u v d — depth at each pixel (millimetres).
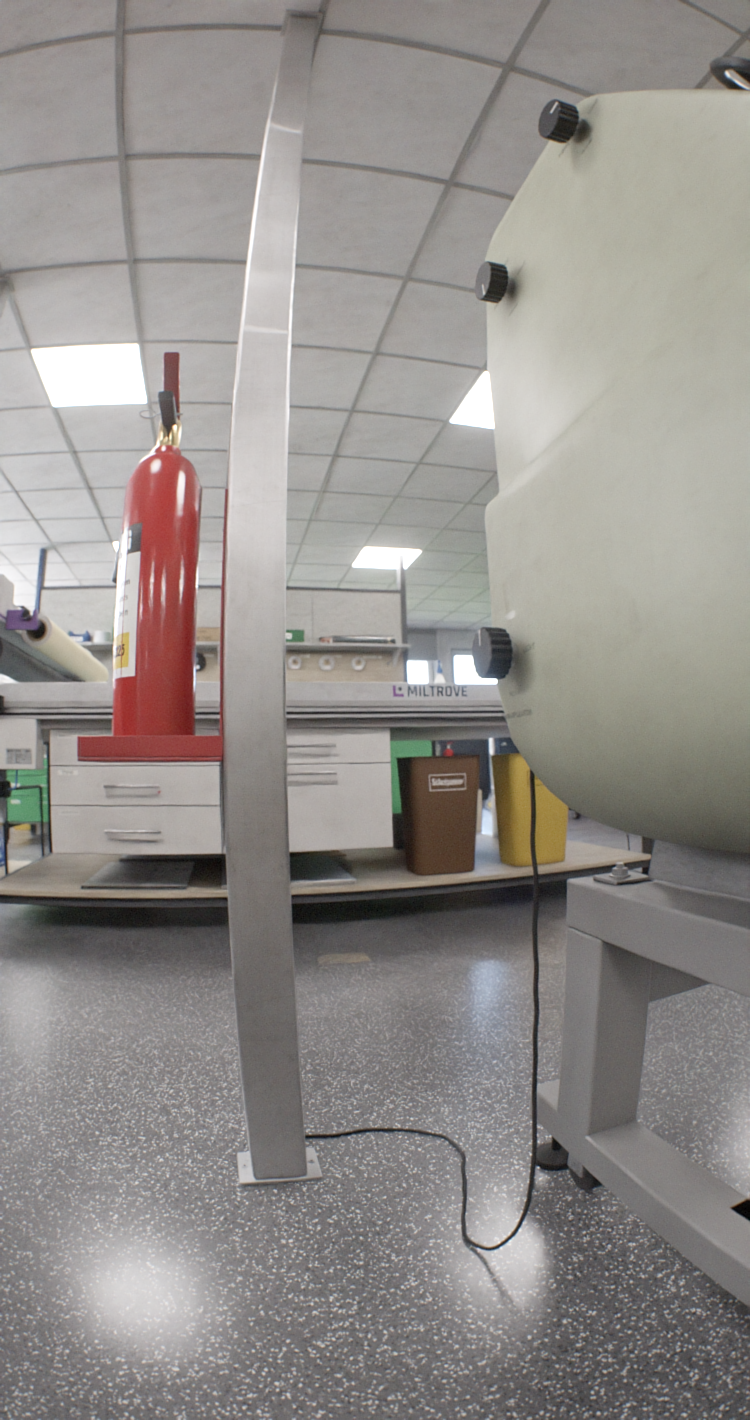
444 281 2363
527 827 2554
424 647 9730
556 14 914
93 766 2073
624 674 454
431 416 3590
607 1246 522
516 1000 1441
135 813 2090
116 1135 801
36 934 1962
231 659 781
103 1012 1333
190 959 1826
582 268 483
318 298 2472
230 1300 459
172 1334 385
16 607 2176
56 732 2051
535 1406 276
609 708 481
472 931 2137
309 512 5087
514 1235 523
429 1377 341
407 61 1191
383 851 3201
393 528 5514
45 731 2214
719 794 392
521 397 634
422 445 3968
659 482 392
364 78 1267
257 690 785
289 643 5580
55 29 802
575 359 518
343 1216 641
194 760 716
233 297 2416
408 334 2770
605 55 1054
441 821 2470
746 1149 652
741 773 361
